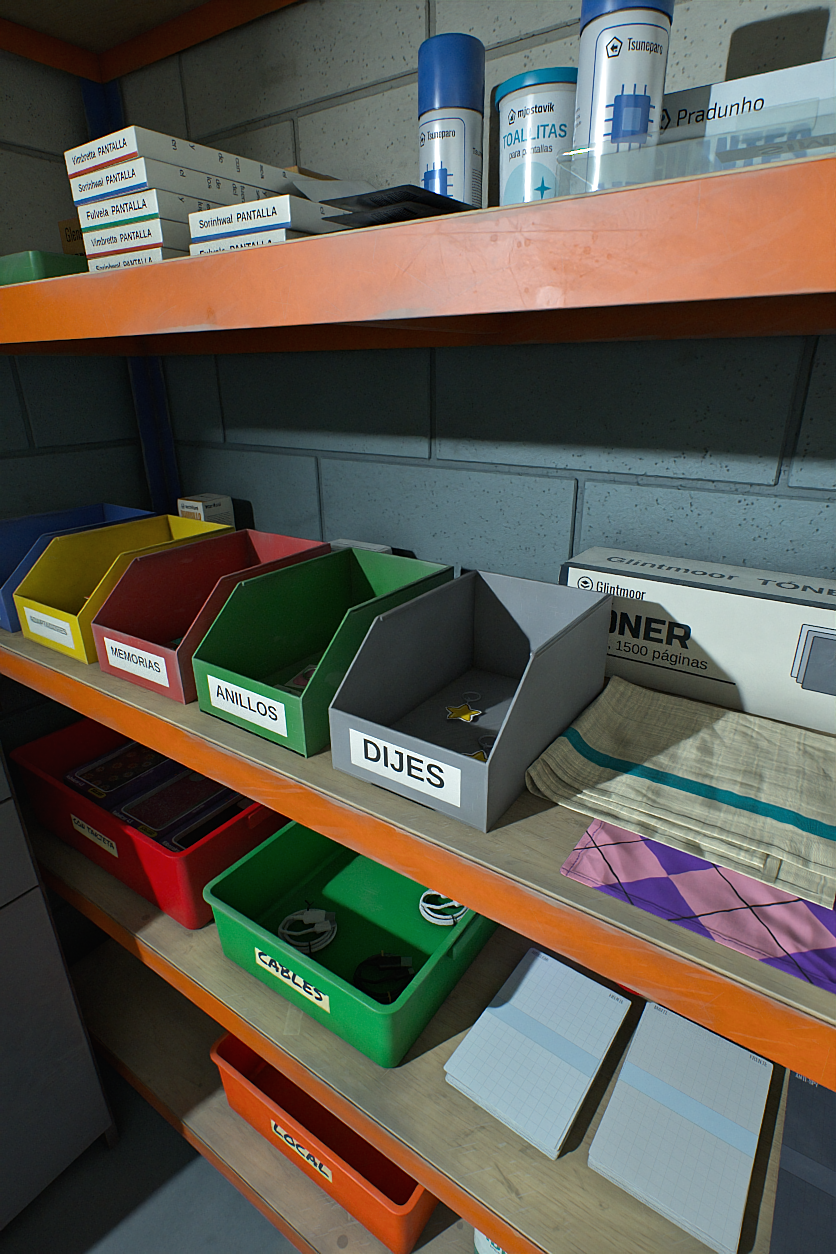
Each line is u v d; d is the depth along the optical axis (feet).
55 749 3.344
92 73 3.005
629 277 0.848
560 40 1.975
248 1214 3.027
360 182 2.066
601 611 1.801
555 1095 2.008
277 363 3.028
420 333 2.525
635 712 1.917
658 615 1.999
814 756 1.695
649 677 2.083
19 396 3.169
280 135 2.633
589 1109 2.020
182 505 3.277
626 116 1.435
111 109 3.080
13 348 2.976
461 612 2.072
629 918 1.223
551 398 2.346
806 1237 1.693
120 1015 3.613
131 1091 3.550
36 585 2.542
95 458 3.525
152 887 2.727
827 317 1.799
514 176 1.791
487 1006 2.349
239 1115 3.122
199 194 1.588
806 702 1.833
